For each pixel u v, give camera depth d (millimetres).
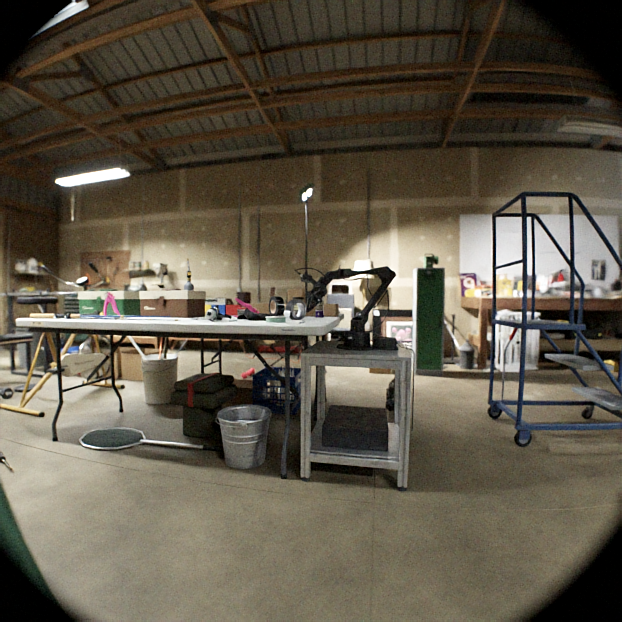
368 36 3626
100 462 1628
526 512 1202
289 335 1485
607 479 1345
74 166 6199
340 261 5262
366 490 1442
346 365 1462
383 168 5080
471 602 805
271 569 976
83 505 1245
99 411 2414
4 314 5279
